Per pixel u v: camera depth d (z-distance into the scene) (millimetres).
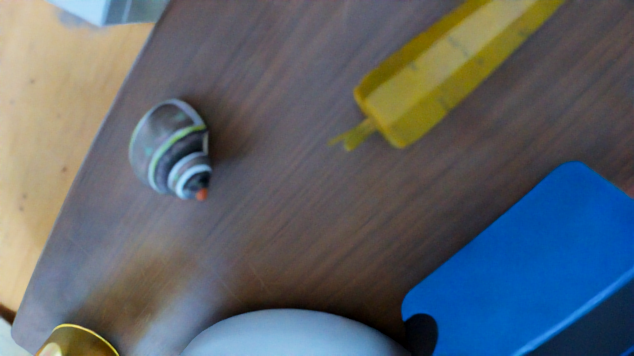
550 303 118
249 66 151
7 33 993
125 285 215
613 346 113
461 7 120
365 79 132
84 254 208
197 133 156
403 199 171
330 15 140
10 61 1032
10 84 1066
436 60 117
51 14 959
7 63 1035
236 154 170
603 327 109
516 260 143
